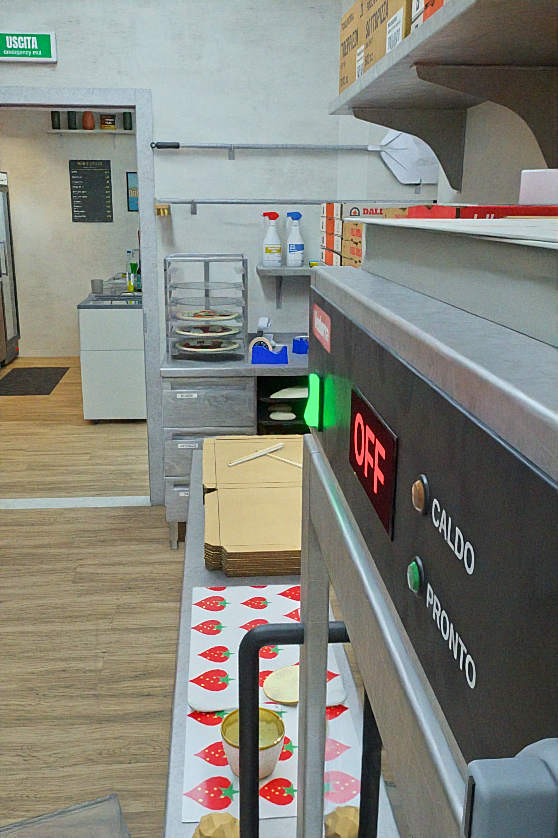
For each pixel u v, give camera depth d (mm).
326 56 3721
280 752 976
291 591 1448
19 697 2595
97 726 2453
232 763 965
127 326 5594
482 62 1286
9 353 7927
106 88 3671
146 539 3823
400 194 3919
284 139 3806
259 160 3822
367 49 1623
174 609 3164
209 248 3915
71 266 8145
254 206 3878
